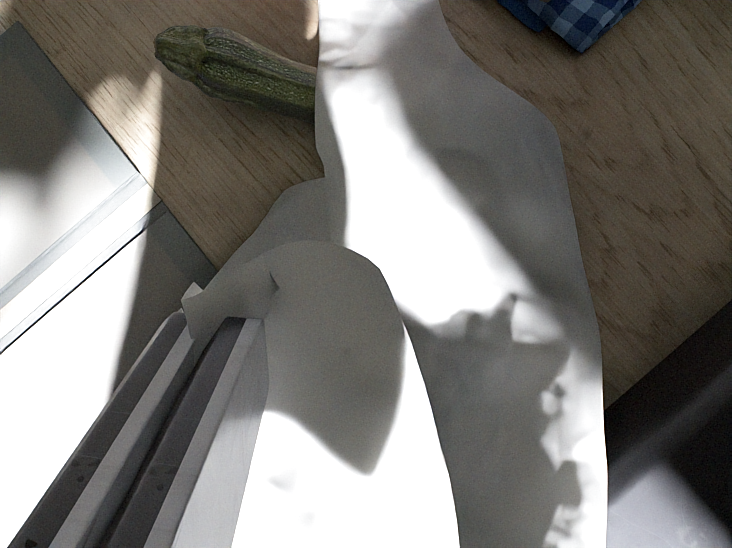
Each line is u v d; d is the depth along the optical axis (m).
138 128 0.269
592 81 0.253
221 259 0.259
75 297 0.260
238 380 0.083
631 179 0.247
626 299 0.242
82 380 0.255
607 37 0.255
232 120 0.265
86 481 0.064
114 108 0.271
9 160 0.270
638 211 0.246
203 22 0.272
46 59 0.274
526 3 0.252
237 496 0.089
